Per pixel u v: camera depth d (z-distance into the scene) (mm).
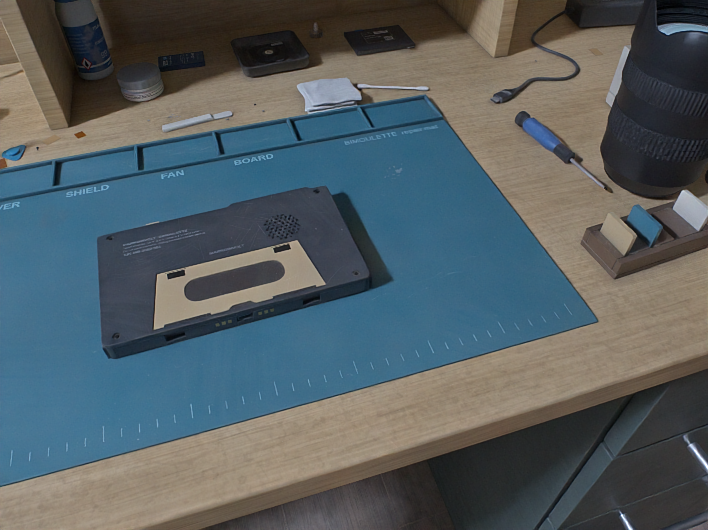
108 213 443
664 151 407
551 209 447
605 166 461
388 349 353
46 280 394
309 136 515
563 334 362
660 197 457
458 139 511
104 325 348
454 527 991
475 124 531
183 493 292
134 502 289
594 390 336
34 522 282
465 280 392
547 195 459
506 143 510
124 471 301
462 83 585
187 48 644
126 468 302
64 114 522
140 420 319
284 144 500
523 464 644
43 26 514
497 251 412
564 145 489
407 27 679
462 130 524
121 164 487
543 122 534
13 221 437
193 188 464
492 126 529
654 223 384
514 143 510
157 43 654
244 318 363
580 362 347
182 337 355
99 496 291
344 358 348
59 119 523
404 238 422
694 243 402
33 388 334
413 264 403
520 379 339
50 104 511
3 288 389
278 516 1005
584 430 499
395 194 457
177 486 295
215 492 293
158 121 538
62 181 472
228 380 338
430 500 1024
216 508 291
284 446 311
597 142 511
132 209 446
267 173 477
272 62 611
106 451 306
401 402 329
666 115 389
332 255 389
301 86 565
